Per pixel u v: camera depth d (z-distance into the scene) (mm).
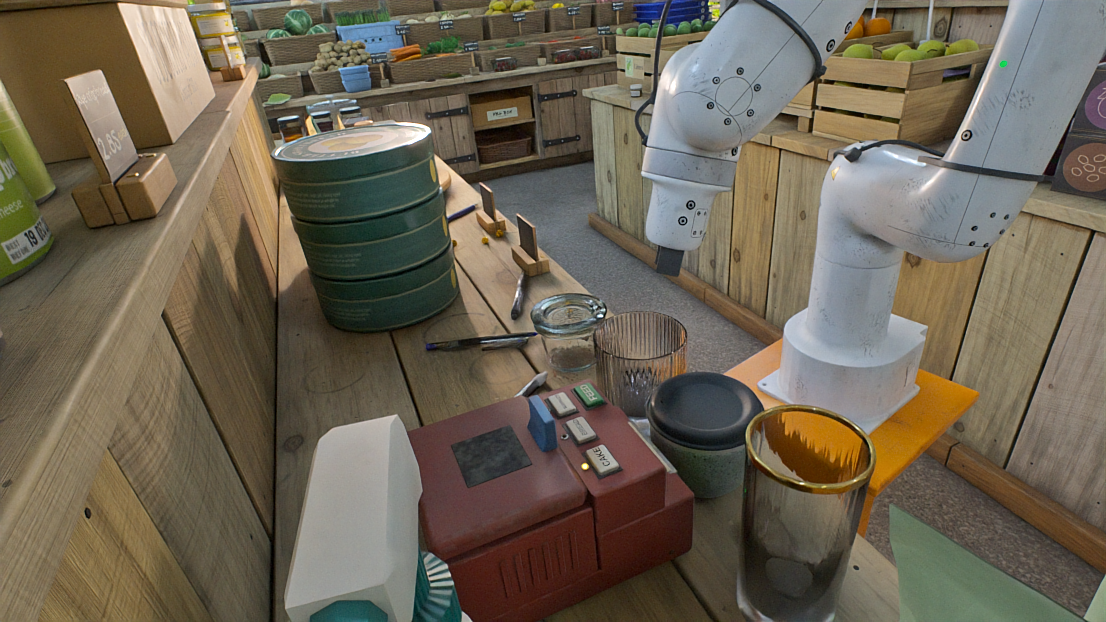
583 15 3812
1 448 151
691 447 418
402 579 148
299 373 684
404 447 195
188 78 685
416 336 737
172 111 554
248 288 689
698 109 406
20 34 454
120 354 209
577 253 2552
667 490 398
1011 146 409
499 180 3669
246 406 517
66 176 444
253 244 822
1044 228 1028
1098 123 951
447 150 3434
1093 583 1045
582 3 4031
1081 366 1032
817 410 339
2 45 453
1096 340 999
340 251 695
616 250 2544
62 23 461
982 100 409
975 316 1189
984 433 1238
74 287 244
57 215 347
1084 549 1076
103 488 242
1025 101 397
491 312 777
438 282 767
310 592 135
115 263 266
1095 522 1078
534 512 340
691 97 407
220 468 404
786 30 387
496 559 341
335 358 707
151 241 289
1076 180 998
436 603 196
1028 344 1106
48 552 139
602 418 414
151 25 567
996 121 406
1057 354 1063
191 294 446
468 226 1077
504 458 375
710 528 443
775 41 389
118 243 291
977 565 119
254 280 744
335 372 680
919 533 129
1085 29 378
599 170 2644
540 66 3442
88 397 178
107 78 487
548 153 3694
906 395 643
